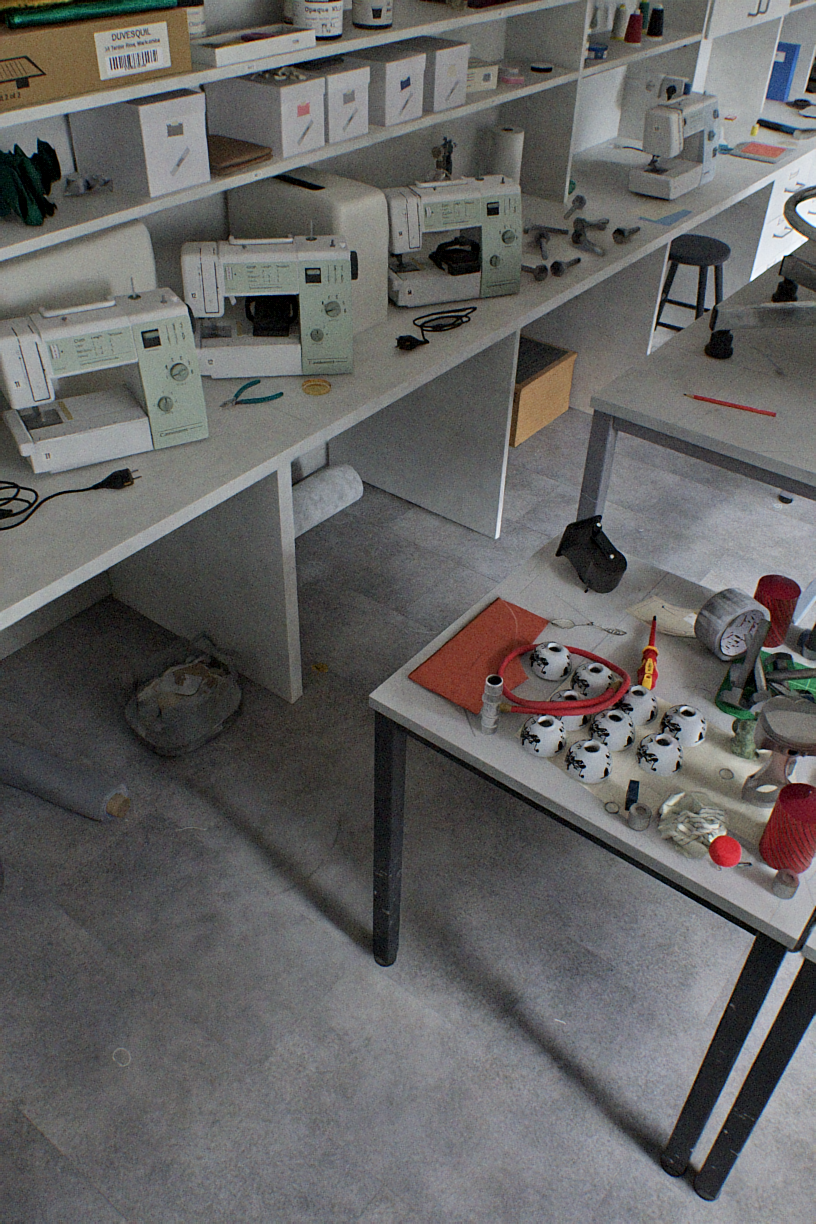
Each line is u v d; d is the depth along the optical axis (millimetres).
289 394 2348
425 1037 1914
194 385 2087
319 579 3014
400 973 2017
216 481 2047
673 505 3379
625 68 4040
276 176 2720
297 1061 1872
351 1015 1945
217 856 2225
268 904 2133
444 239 3188
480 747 1494
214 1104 1807
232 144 2381
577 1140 1775
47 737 2489
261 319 2387
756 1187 1722
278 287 2292
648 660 1616
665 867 1342
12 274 2035
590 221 3282
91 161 2210
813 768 1479
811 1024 1954
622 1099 1833
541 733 1471
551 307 2853
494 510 3132
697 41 3843
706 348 1955
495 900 2155
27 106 1831
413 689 1587
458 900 2153
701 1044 1917
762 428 1740
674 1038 1925
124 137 2102
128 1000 1957
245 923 2096
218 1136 1765
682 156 3649
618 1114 1812
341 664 2724
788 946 1272
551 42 3248
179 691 2418
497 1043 1909
